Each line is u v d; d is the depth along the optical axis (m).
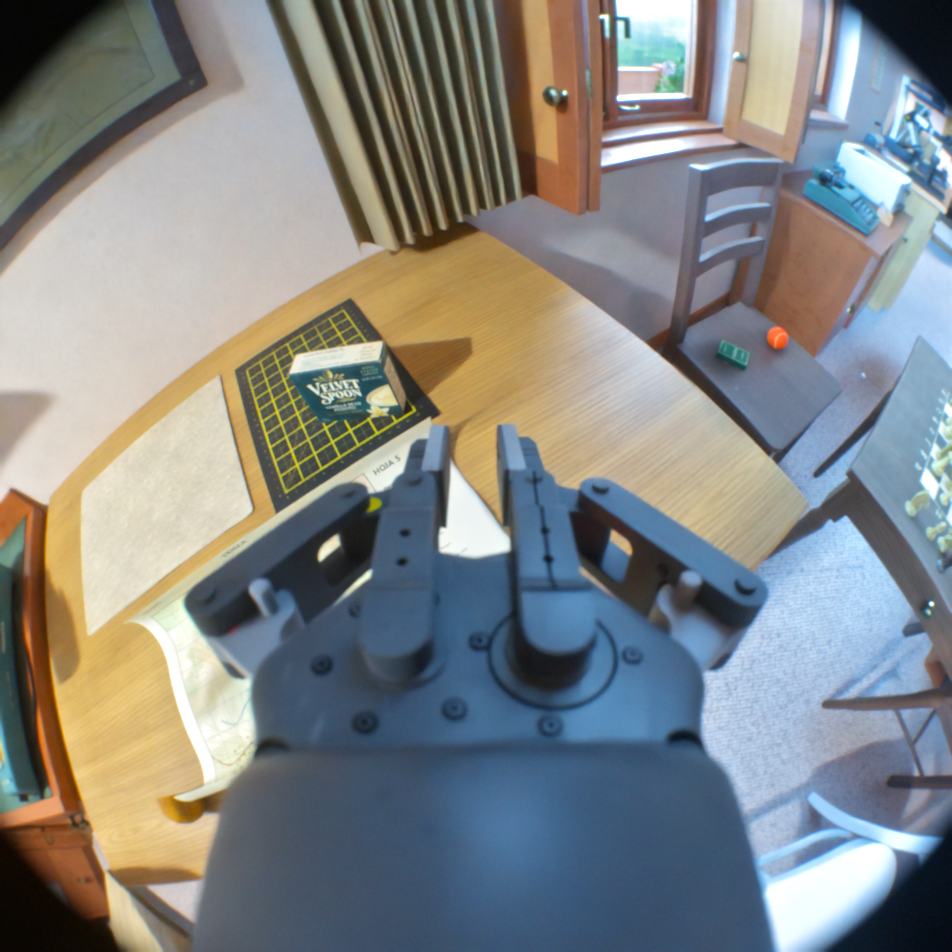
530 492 0.107
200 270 0.495
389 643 0.057
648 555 0.090
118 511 0.465
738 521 0.345
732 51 0.610
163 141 0.313
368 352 0.394
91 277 0.376
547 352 0.478
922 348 0.579
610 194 0.822
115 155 0.279
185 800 0.232
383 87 0.359
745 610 0.068
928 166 0.709
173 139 0.320
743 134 0.779
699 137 0.826
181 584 0.344
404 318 0.547
